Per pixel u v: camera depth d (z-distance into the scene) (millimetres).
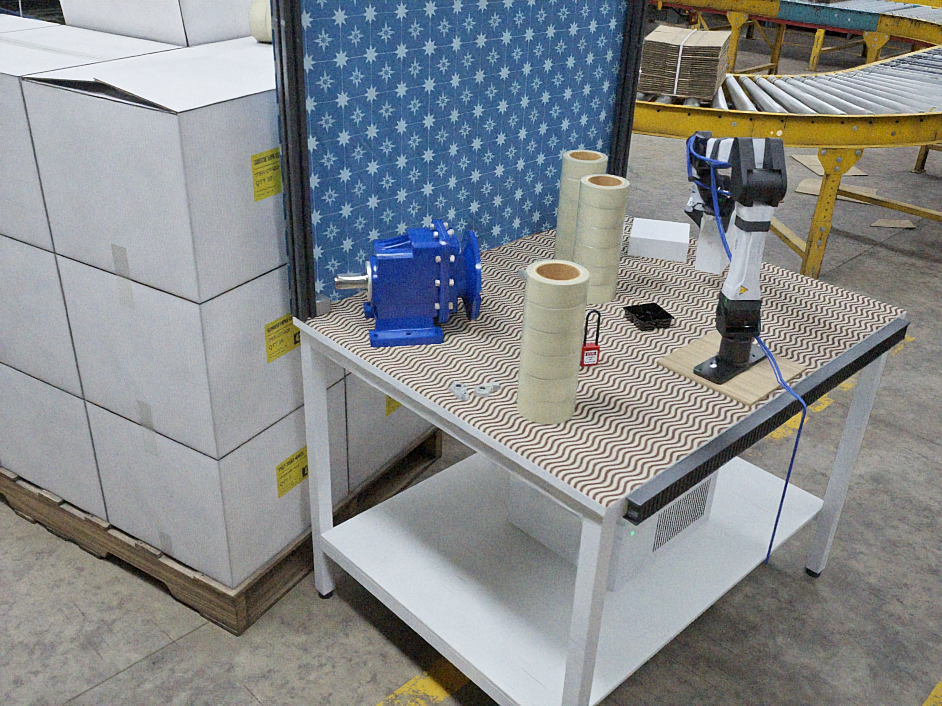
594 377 1839
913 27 6763
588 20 2365
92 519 2457
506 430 1654
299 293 1980
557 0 2262
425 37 2010
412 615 2077
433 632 2029
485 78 2188
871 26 7016
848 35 11138
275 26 1730
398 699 2139
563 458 1583
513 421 1682
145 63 1970
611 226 2056
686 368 1869
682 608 2117
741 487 2544
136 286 1952
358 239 2093
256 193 1911
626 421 1697
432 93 2083
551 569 2218
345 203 2021
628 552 2127
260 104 1851
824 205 4085
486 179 2322
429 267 1898
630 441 1638
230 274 1914
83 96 1794
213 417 1997
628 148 2625
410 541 2289
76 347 2179
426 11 1985
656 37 4095
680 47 3995
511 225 2459
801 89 4421
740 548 2313
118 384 2142
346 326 1999
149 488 2256
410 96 2045
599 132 2574
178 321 1921
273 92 1874
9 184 2048
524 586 2162
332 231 2027
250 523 2221
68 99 1821
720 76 4180
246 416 2092
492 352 1917
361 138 1992
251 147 1861
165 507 2251
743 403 1766
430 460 2971
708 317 2108
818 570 2544
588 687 1713
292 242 1939
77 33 2333
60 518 2550
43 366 2292
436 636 2025
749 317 1831
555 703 1863
